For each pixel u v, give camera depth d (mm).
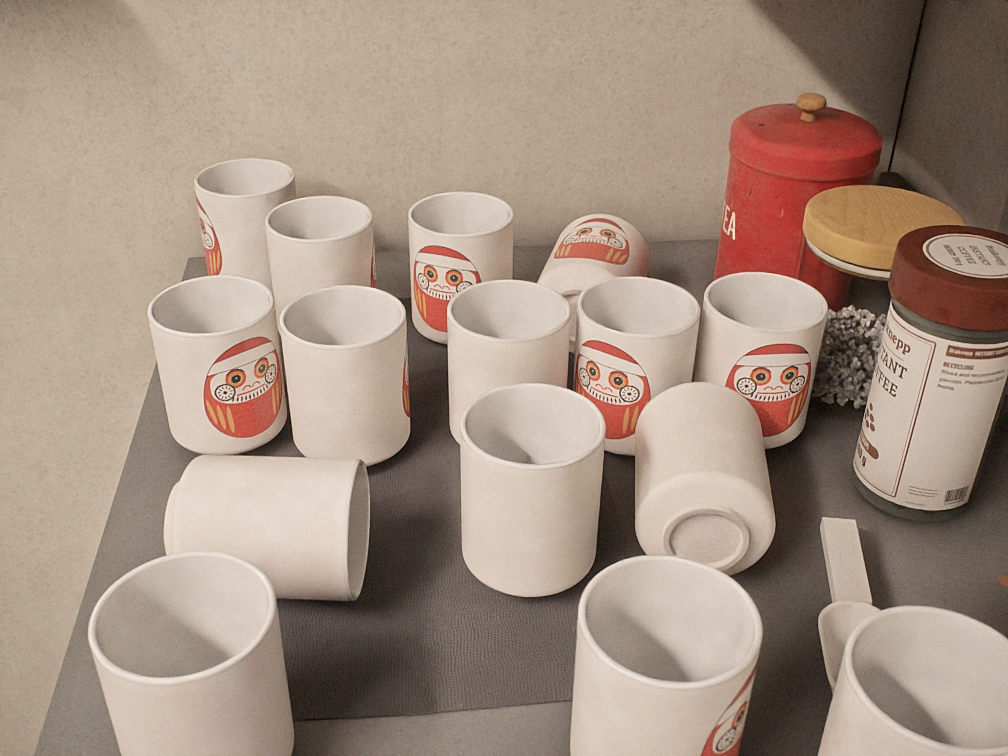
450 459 700
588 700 455
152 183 918
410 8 860
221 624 503
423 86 895
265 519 550
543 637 572
